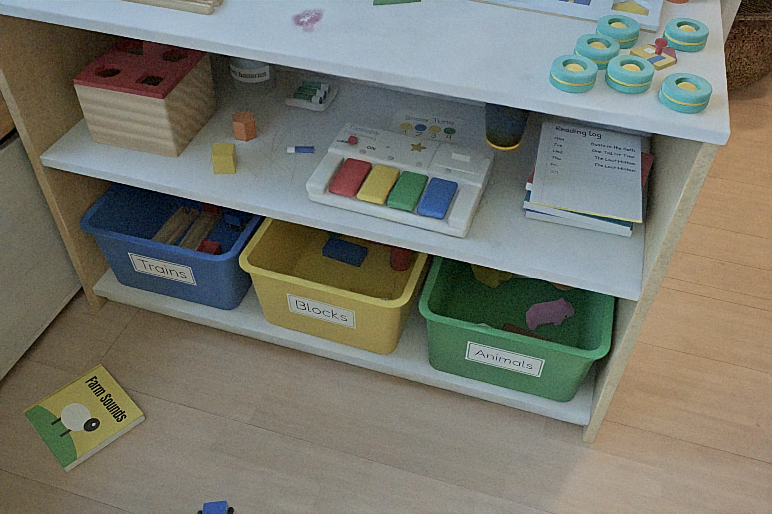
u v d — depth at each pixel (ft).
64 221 3.867
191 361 4.113
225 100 3.982
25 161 3.675
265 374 4.059
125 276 4.168
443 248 3.153
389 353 3.945
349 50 2.693
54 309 4.173
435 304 3.777
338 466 3.652
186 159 3.575
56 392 3.874
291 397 3.951
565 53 2.717
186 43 2.773
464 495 3.553
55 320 4.312
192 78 3.564
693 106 2.408
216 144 3.475
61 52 3.553
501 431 3.826
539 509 3.511
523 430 3.833
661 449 3.770
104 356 4.124
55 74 3.547
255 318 4.106
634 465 3.697
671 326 4.397
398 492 3.556
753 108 6.263
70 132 3.721
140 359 4.115
